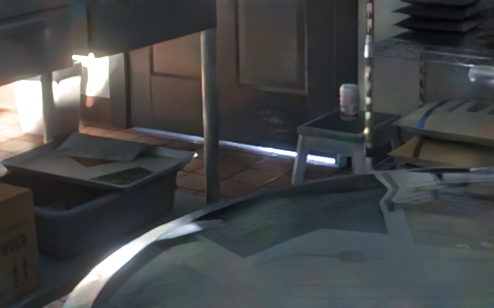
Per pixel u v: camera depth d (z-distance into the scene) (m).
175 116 4.308
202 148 4.152
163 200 2.754
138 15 2.361
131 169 2.718
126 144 2.871
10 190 2.232
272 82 4.000
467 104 3.314
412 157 3.357
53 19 2.080
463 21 3.120
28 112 4.386
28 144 4.265
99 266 0.344
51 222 2.443
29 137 4.371
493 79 0.814
